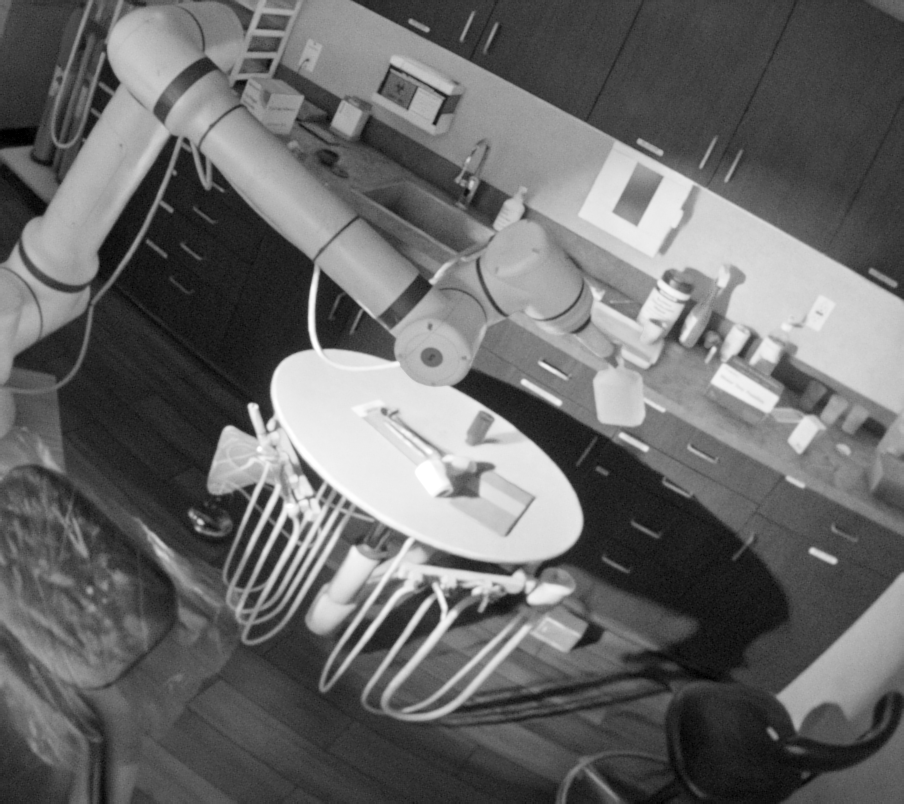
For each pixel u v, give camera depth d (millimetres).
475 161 2979
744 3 2241
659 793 1306
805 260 2495
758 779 1107
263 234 2691
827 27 2139
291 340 2670
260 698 1613
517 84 2550
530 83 2532
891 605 1738
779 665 1981
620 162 2648
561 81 2490
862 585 1878
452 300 1119
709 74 2298
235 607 1895
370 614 2067
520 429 2342
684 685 1405
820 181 2170
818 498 1955
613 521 2225
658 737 1828
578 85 2469
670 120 2355
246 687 1632
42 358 2508
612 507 2226
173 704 1480
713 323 2623
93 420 2359
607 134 2438
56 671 513
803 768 940
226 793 1271
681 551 2134
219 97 1112
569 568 2289
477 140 2972
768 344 2431
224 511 2209
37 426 1368
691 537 2121
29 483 619
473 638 2102
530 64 2529
